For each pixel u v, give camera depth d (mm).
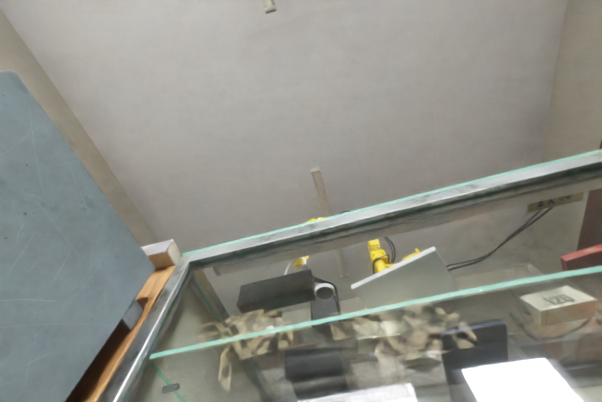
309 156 2178
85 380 300
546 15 1772
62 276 262
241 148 2144
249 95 1966
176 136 2097
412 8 1739
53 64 1873
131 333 341
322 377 350
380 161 2201
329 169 2229
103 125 2056
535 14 1768
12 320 220
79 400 281
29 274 237
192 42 1812
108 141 2111
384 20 1765
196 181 2269
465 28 1792
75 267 276
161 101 1980
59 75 1903
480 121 2063
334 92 1961
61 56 1851
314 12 1742
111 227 331
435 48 1840
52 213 268
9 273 225
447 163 2213
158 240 2539
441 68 1896
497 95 1981
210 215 2419
